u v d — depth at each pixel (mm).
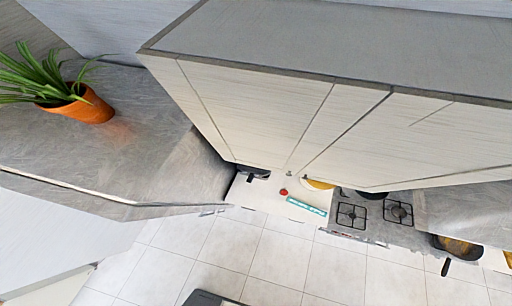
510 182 510
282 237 1945
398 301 1662
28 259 1030
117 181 456
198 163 693
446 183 482
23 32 590
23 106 595
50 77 435
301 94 268
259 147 589
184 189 655
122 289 1715
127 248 1863
